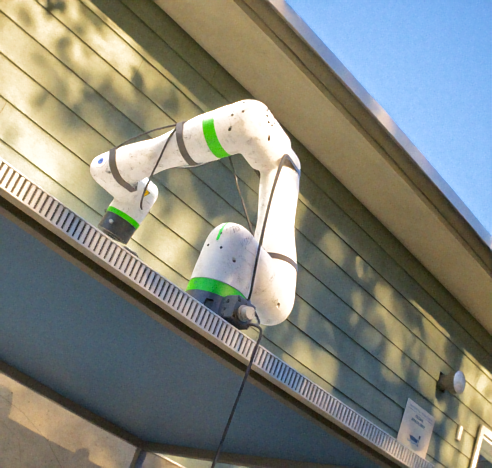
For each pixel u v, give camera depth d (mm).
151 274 1487
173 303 1519
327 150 4231
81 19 3344
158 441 2878
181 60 3731
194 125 2031
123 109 3457
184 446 2792
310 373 4136
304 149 4281
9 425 2920
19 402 2962
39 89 3172
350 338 4394
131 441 2925
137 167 2117
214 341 1596
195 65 3781
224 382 1905
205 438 2549
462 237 4565
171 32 3698
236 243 1734
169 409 2355
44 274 1664
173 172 3627
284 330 4029
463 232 4559
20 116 3100
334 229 4378
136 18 3563
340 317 4344
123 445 3275
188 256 3640
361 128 3981
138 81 3531
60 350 2187
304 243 4202
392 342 4652
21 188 1321
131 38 3525
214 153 2033
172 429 2599
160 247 3529
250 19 3504
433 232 4579
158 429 2679
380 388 4531
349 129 4005
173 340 1752
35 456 2981
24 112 3106
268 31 3570
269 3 3567
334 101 3851
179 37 3731
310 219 4255
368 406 4440
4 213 1354
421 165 4115
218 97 3875
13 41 3099
